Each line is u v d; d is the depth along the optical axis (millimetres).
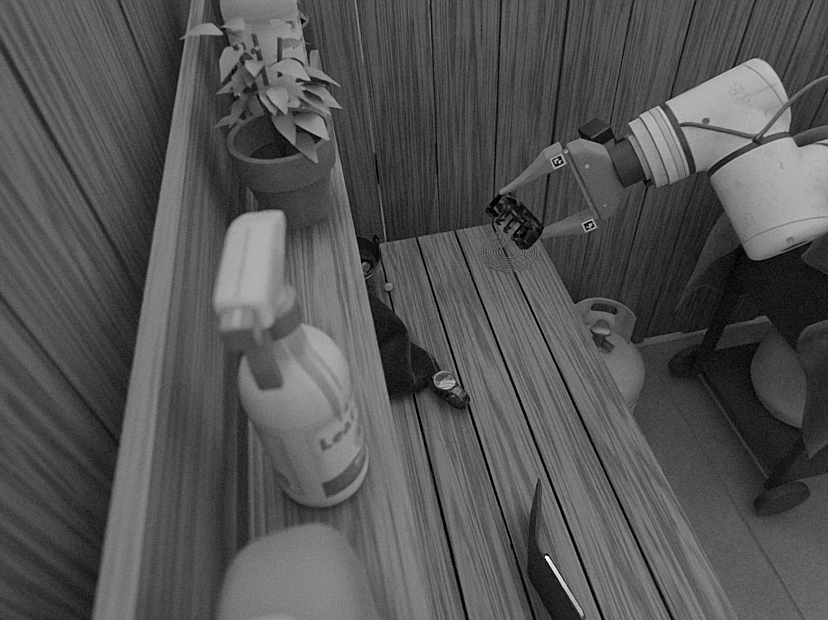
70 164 448
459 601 817
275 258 313
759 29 1369
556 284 1215
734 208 737
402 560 426
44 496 339
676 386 2050
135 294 536
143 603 291
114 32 610
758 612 1560
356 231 1553
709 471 1833
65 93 462
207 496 422
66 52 478
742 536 1695
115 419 448
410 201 1522
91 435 407
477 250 1299
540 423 999
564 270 1812
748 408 1813
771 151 705
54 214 413
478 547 866
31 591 311
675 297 2012
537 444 974
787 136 715
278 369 317
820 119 1593
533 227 859
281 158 602
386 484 466
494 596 819
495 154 1478
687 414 1973
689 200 1715
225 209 684
